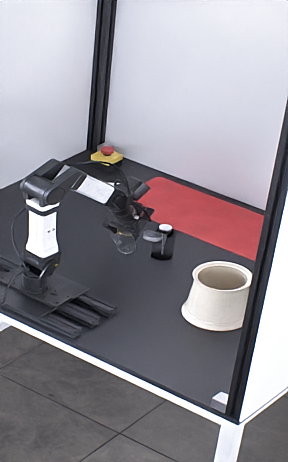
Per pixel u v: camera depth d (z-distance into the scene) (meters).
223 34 3.591
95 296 3.391
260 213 3.825
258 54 3.554
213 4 3.557
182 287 3.454
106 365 3.189
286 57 3.503
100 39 3.837
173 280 3.481
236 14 3.528
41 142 3.900
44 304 3.289
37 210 3.142
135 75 3.871
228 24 3.562
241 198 3.874
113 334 3.248
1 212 3.739
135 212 3.454
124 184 3.344
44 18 3.603
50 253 3.248
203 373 3.130
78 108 3.960
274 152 3.703
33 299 3.305
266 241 2.637
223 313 3.264
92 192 3.242
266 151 3.719
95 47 3.853
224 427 3.040
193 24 3.636
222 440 3.070
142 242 3.642
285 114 2.430
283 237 2.614
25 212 3.747
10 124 3.733
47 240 3.223
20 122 3.765
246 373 2.879
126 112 3.974
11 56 3.576
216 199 3.880
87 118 4.027
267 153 3.721
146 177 3.976
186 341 3.241
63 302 3.289
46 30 3.638
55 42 3.699
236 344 3.242
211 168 3.884
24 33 3.568
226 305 3.250
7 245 3.584
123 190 3.345
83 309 3.289
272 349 2.893
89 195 3.243
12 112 3.711
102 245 3.615
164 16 3.684
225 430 3.044
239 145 3.769
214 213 3.806
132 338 3.238
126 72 3.886
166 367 3.142
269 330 2.819
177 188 3.925
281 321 2.847
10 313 3.302
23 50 3.603
